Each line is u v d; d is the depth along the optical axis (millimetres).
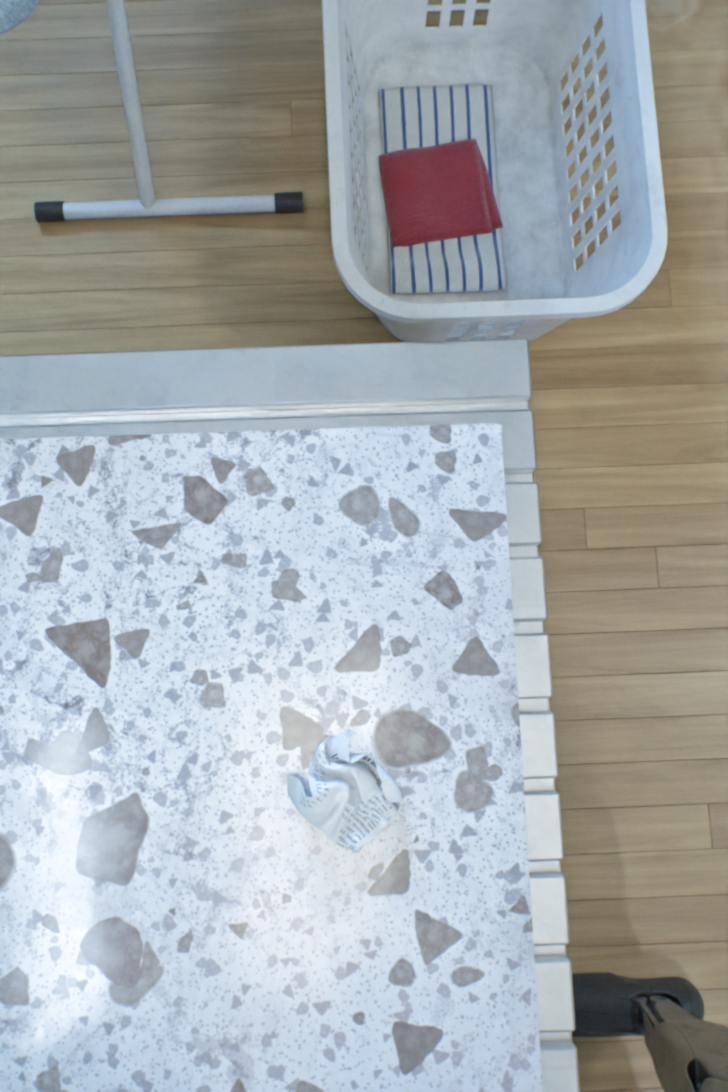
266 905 632
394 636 659
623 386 1469
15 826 640
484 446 679
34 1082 615
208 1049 618
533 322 1325
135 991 624
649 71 1253
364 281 1209
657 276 1495
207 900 632
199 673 655
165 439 680
